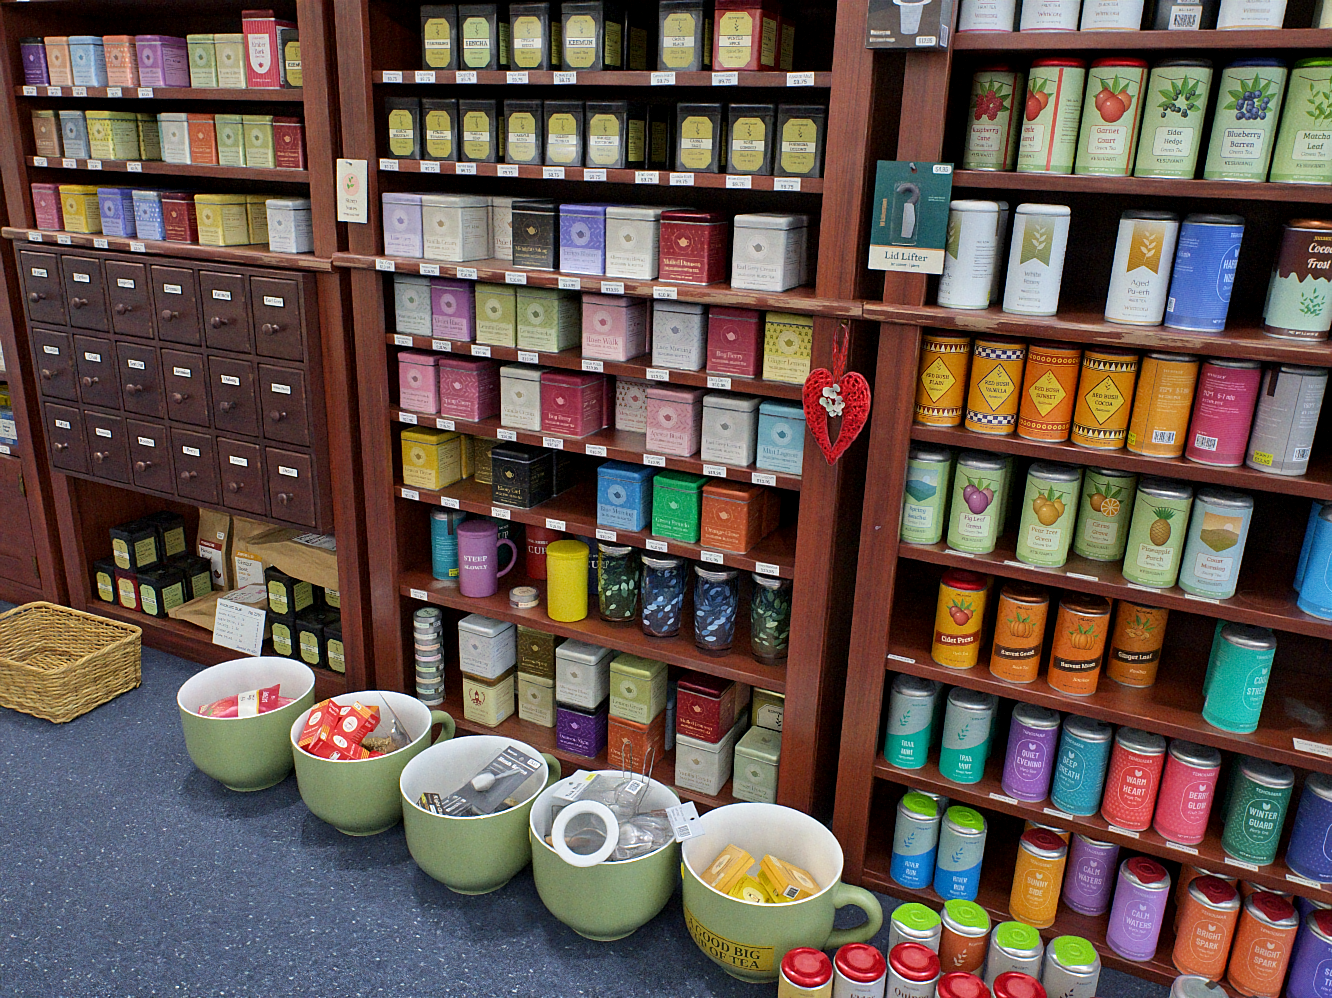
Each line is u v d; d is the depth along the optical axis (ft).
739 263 4.927
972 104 4.648
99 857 5.569
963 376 4.791
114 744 6.598
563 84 5.133
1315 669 5.177
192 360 6.636
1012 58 4.589
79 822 5.844
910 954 4.481
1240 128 3.997
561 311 5.599
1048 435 4.621
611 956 5.017
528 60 5.231
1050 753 5.066
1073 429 4.633
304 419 6.347
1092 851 5.195
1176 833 4.853
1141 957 4.998
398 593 6.533
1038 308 4.423
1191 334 4.109
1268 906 4.748
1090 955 4.512
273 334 6.269
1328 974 4.623
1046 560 4.770
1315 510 4.503
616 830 4.797
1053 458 4.589
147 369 6.844
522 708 6.623
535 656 6.456
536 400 5.770
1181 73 4.030
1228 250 4.068
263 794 6.153
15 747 6.527
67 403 7.314
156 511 8.631
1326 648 5.129
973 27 4.316
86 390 7.175
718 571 5.559
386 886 5.432
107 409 7.141
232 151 6.318
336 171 5.916
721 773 5.951
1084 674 4.854
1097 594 4.666
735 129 4.865
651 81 4.927
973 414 4.752
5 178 7.119
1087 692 4.890
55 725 6.784
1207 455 4.359
